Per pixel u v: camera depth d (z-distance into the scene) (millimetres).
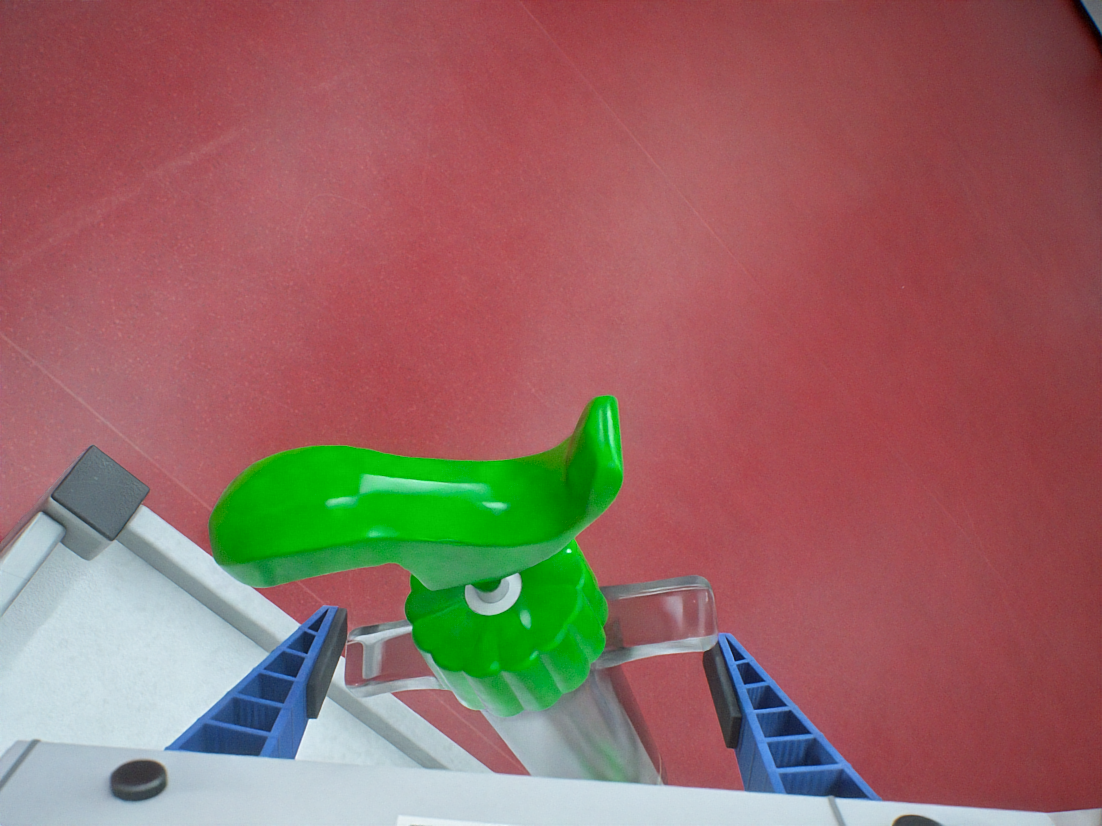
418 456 1578
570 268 1905
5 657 344
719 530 1975
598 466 153
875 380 2480
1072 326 3337
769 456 2136
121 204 1382
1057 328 3255
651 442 1919
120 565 375
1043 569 2767
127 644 370
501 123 1891
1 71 1326
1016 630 2590
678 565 1878
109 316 1331
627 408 1902
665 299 2057
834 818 120
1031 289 3208
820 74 2712
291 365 1480
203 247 1442
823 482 2233
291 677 187
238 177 1508
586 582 192
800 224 2452
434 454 1598
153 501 1303
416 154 1739
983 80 3412
